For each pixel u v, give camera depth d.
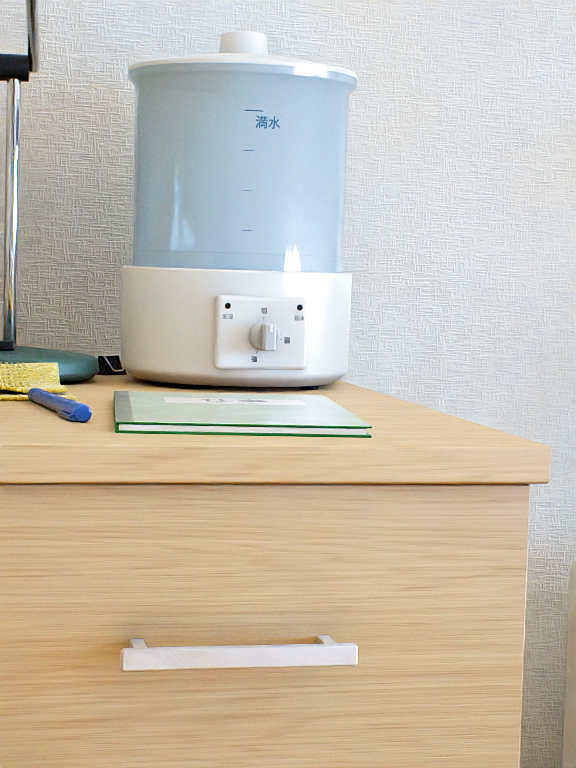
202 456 0.893
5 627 0.889
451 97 1.503
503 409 1.539
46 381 1.187
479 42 1.505
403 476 0.919
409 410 1.138
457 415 1.529
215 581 0.912
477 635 0.948
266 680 0.923
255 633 0.919
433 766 0.949
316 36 1.472
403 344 1.513
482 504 0.942
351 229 1.493
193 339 1.245
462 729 0.951
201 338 1.243
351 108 1.484
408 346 1.514
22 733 0.895
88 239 1.443
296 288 1.250
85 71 1.430
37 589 0.891
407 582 0.936
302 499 0.919
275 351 1.243
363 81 1.484
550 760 1.578
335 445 0.910
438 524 0.937
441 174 1.507
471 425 1.044
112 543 0.898
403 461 0.918
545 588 1.562
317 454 0.907
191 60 1.232
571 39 1.524
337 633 0.930
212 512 0.908
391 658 0.938
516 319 1.534
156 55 1.442
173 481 0.892
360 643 0.933
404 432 0.987
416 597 0.938
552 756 1.578
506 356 1.535
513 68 1.514
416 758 0.946
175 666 0.876
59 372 1.251
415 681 0.942
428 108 1.500
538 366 1.543
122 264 1.451
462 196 1.513
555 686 1.573
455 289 1.519
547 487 1.555
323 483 0.911
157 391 1.234
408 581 0.936
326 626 0.928
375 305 1.504
